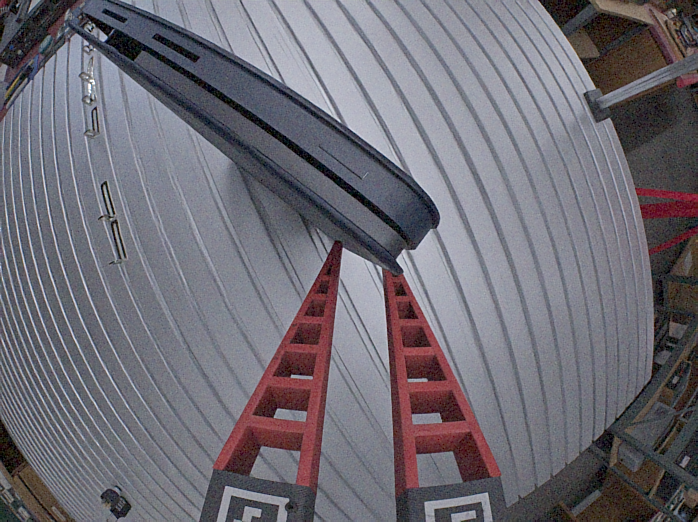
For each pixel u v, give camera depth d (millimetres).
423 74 307
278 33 290
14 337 278
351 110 303
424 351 82
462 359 331
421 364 83
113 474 306
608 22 569
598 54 697
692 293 1020
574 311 342
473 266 324
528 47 313
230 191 300
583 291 348
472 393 335
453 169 316
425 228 67
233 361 311
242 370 312
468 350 330
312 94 299
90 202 284
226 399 313
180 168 293
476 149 316
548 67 321
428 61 305
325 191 62
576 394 355
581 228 335
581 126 327
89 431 301
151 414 307
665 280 1176
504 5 310
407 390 69
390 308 100
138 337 300
